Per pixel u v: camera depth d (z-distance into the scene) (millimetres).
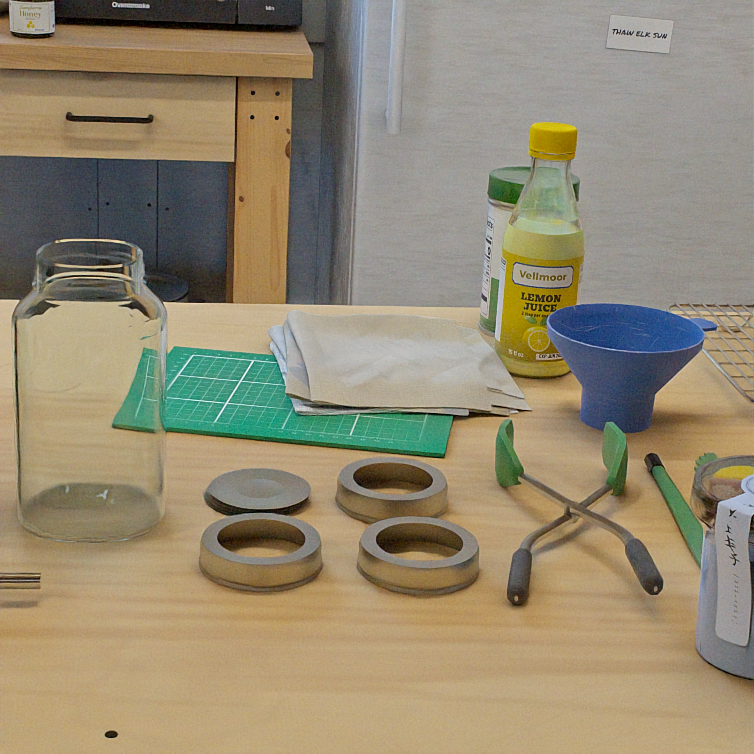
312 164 3264
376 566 938
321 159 3173
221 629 881
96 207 3245
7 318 1373
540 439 1172
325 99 3095
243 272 2694
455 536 989
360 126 2462
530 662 865
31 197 3224
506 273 1282
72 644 857
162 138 2603
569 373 1314
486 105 2464
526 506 1058
